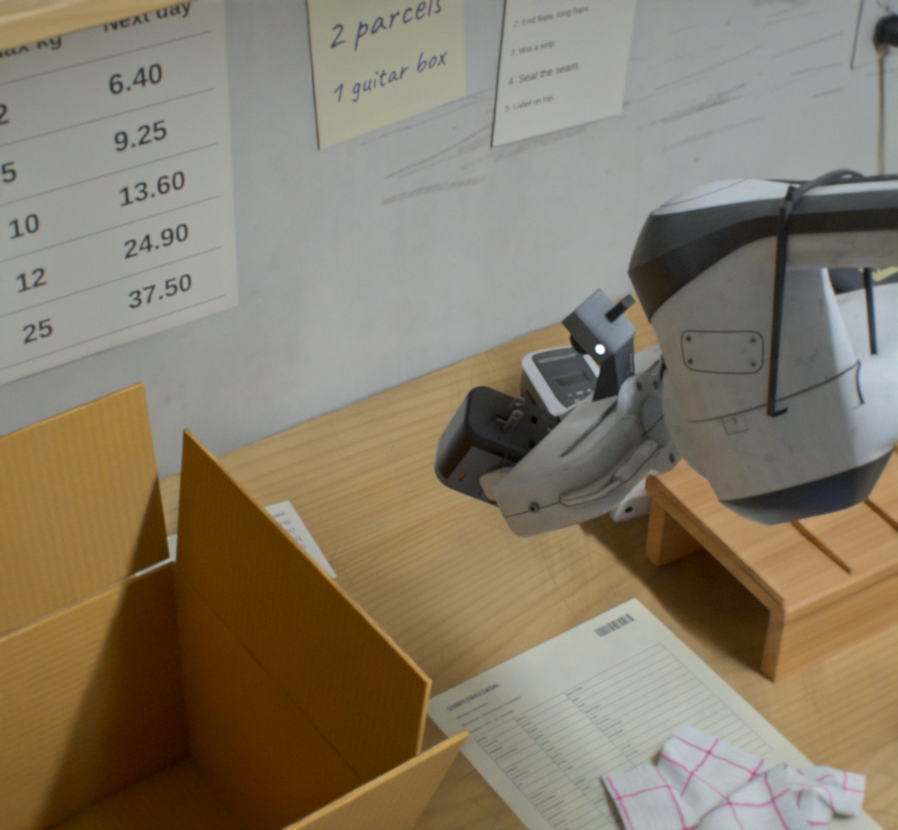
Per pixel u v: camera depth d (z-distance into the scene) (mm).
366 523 1529
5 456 1089
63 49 1316
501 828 1275
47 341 1443
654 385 1132
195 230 1472
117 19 989
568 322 1097
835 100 1868
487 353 1725
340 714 1065
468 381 1689
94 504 1146
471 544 1510
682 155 1774
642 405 1111
